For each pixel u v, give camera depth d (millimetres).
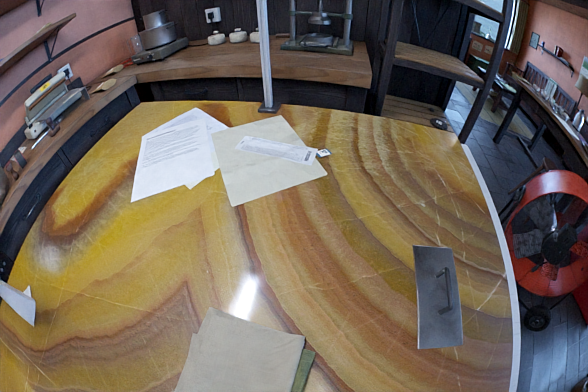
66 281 298
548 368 361
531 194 646
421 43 910
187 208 428
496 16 420
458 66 724
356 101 750
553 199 931
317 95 780
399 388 213
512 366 176
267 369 236
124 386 197
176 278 331
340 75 666
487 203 420
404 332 268
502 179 1418
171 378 224
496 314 253
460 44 802
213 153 539
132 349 243
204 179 481
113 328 260
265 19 465
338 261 352
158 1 973
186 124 638
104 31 883
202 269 344
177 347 257
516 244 823
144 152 559
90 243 364
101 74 1002
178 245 373
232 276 338
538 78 2170
